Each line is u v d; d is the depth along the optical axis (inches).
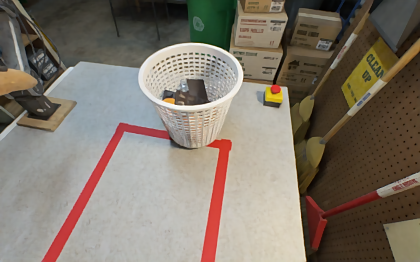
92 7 122.56
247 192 23.37
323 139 36.99
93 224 21.09
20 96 26.01
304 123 47.67
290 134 28.63
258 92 34.08
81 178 24.26
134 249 19.71
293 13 93.06
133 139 27.90
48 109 29.04
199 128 21.22
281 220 21.48
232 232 20.73
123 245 19.92
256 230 20.86
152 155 26.35
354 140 32.62
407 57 22.03
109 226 20.98
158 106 19.24
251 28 46.82
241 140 27.93
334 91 40.96
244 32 47.79
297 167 44.82
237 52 51.02
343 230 32.25
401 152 24.01
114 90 34.19
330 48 50.78
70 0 128.96
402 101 24.87
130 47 94.17
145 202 22.56
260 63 52.70
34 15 114.74
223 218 21.57
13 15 25.19
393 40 23.92
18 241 20.12
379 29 26.48
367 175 28.78
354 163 31.84
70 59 87.84
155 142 27.62
